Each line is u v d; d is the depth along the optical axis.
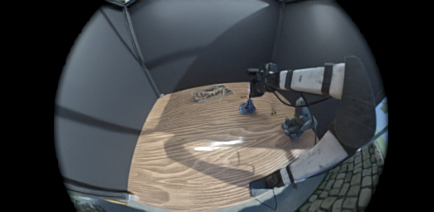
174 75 0.649
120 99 0.265
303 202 0.464
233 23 0.357
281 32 0.358
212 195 0.255
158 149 0.381
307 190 0.555
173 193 0.245
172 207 0.202
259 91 0.340
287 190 0.661
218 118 0.520
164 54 0.453
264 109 0.572
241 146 0.396
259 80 0.341
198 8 0.214
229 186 0.279
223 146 0.400
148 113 0.578
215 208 0.218
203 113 0.554
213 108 0.583
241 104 0.572
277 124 0.476
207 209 0.214
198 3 0.177
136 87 0.408
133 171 0.269
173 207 0.203
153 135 0.442
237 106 0.593
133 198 0.168
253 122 0.492
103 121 0.147
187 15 0.245
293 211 0.436
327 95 0.061
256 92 0.362
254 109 0.540
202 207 0.219
